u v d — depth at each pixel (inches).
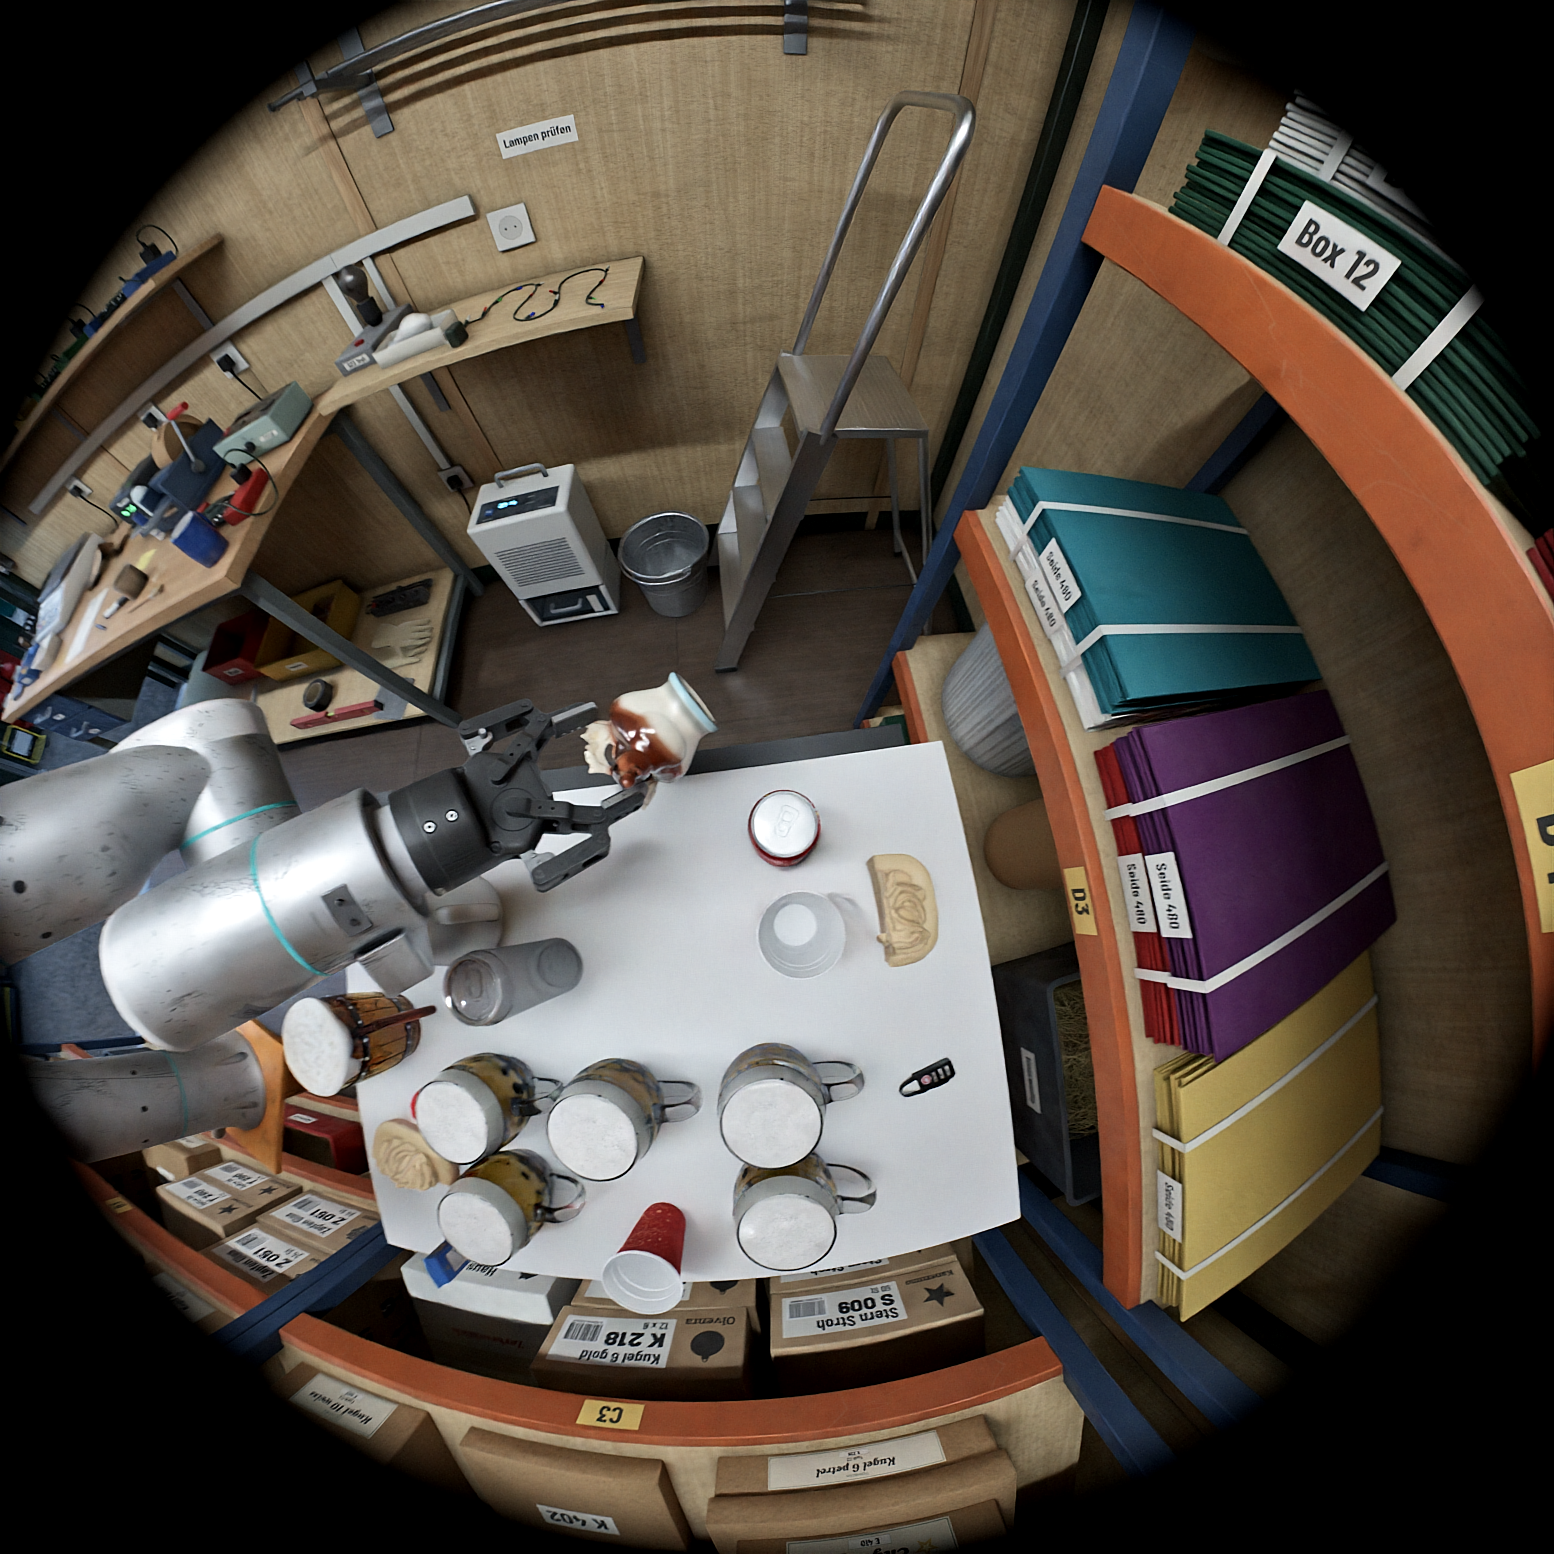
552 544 43.92
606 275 24.80
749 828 16.08
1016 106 15.19
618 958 18.33
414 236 19.14
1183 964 11.34
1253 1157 9.08
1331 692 14.53
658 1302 10.17
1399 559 4.01
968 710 28.96
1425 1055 7.60
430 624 51.35
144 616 18.61
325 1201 17.60
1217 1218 8.36
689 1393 10.18
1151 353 19.92
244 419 21.80
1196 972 10.72
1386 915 10.34
